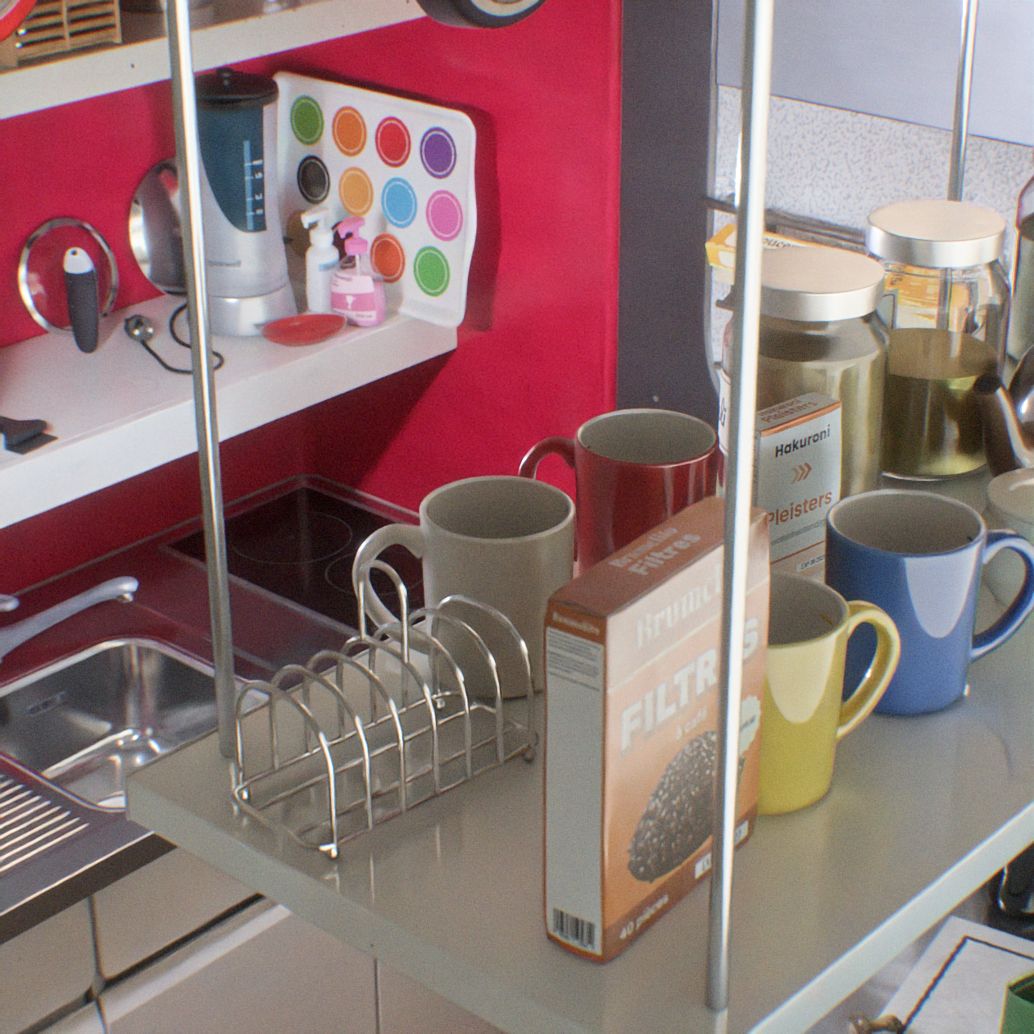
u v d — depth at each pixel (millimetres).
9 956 2455
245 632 2987
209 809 1058
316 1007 2904
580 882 932
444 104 3006
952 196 1493
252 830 1041
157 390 2812
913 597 1097
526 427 3103
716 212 2769
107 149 2995
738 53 2655
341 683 1086
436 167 2983
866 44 2529
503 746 1075
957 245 1334
